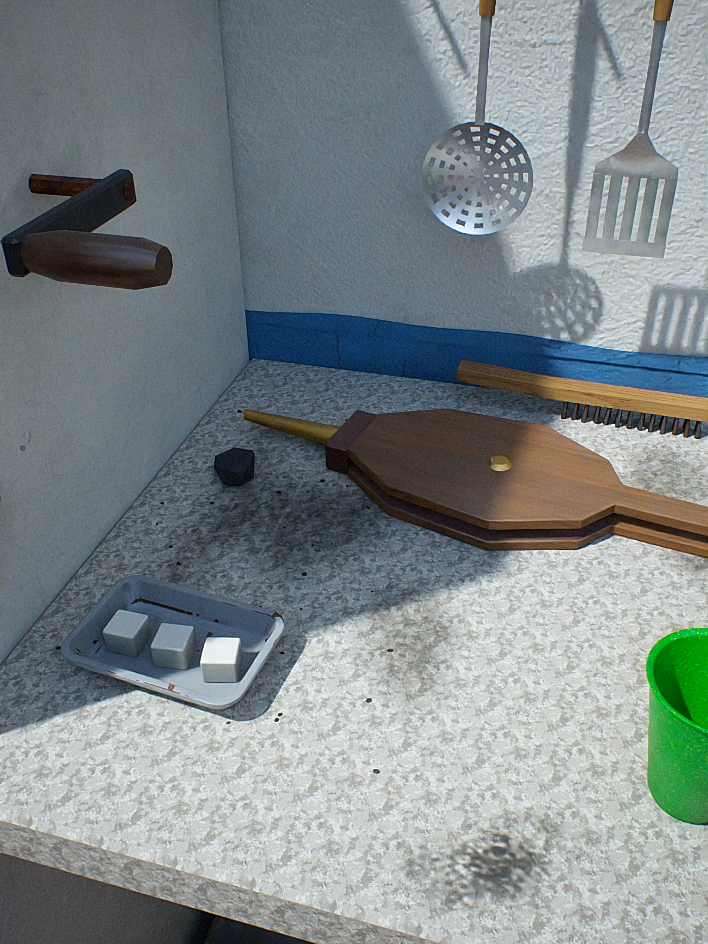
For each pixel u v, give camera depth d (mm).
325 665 669
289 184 952
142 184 777
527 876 530
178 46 801
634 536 782
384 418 895
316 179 941
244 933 1247
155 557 775
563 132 847
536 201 889
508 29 811
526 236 911
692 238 867
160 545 788
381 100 878
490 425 881
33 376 666
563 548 774
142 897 1012
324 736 616
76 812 569
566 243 904
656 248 824
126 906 973
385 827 557
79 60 663
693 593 728
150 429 860
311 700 642
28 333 653
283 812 567
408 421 889
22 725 627
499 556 770
